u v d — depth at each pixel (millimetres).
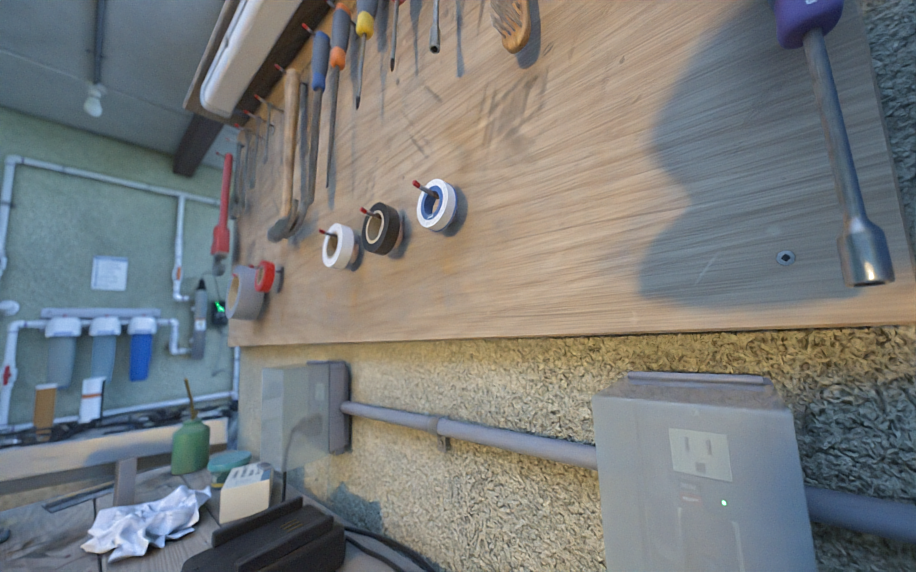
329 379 557
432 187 372
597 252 282
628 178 270
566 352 337
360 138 551
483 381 403
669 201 249
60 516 627
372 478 537
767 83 217
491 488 386
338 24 537
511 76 354
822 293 195
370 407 514
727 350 254
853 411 209
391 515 500
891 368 201
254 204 894
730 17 232
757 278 214
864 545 204
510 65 356
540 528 344
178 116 1838
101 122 1865
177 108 1792
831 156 162
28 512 651
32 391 1674
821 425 218
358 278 528
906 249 176
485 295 359
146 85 1622
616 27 284
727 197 227
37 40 1356
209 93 828
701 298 233
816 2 167
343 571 434
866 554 204
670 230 248
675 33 254
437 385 455
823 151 198
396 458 502
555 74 319
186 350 2112
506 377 381
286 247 730
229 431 1151
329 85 640
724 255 226
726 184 228
